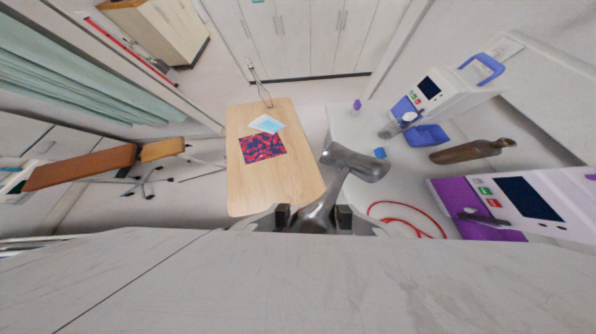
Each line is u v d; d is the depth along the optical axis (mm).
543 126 275
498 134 367
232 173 463
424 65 560
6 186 645
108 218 1196
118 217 1196
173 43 2014
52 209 1166
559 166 283
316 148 1444
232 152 506
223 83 2133
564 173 184
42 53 505
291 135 532
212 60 2522
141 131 1350
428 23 524
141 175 1393
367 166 101
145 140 1542
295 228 71
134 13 1629
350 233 786
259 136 536
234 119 592
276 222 80
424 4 506
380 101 539
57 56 534
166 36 1916
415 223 325
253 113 604
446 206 319
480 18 377
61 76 603
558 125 258
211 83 2151
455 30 439
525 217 201
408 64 640
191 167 1409
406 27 598
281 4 1180
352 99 1794
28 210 1071
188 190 1286
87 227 1168
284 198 413
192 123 1258
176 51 2081
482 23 374
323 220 72
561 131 256
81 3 1460
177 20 2128
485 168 383
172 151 721
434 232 315
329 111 526
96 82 634
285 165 468
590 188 171
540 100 275
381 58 800
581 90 234
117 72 701
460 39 428
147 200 1259
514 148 342
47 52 514
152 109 850
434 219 327
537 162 310
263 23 1306
